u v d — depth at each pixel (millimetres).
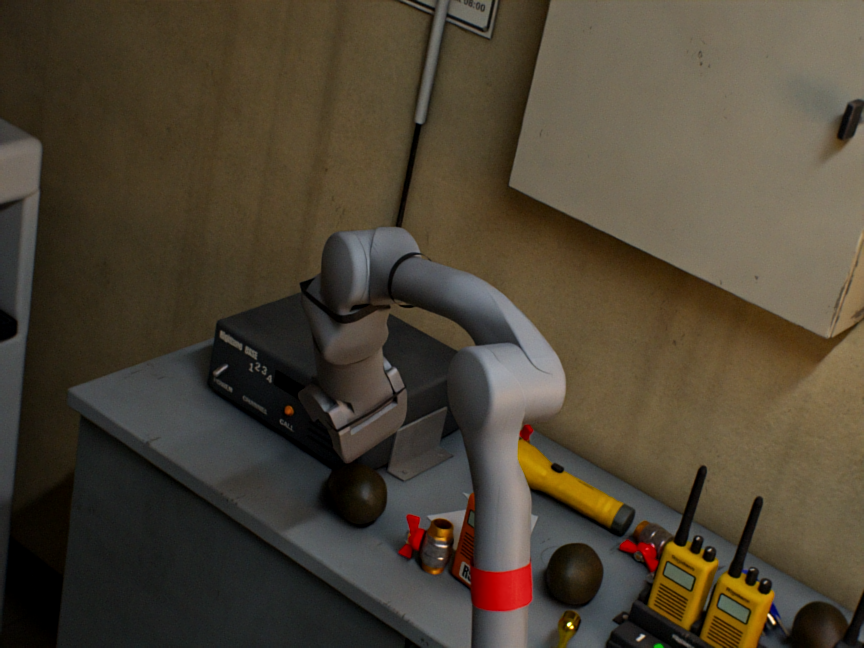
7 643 2871
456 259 2122
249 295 2392
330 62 2174
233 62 2290
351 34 2138
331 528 1814
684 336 1929
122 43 2428
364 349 1445
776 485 1901
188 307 2485
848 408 1816
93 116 2513
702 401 1936
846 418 1820
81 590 2086
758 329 1863
